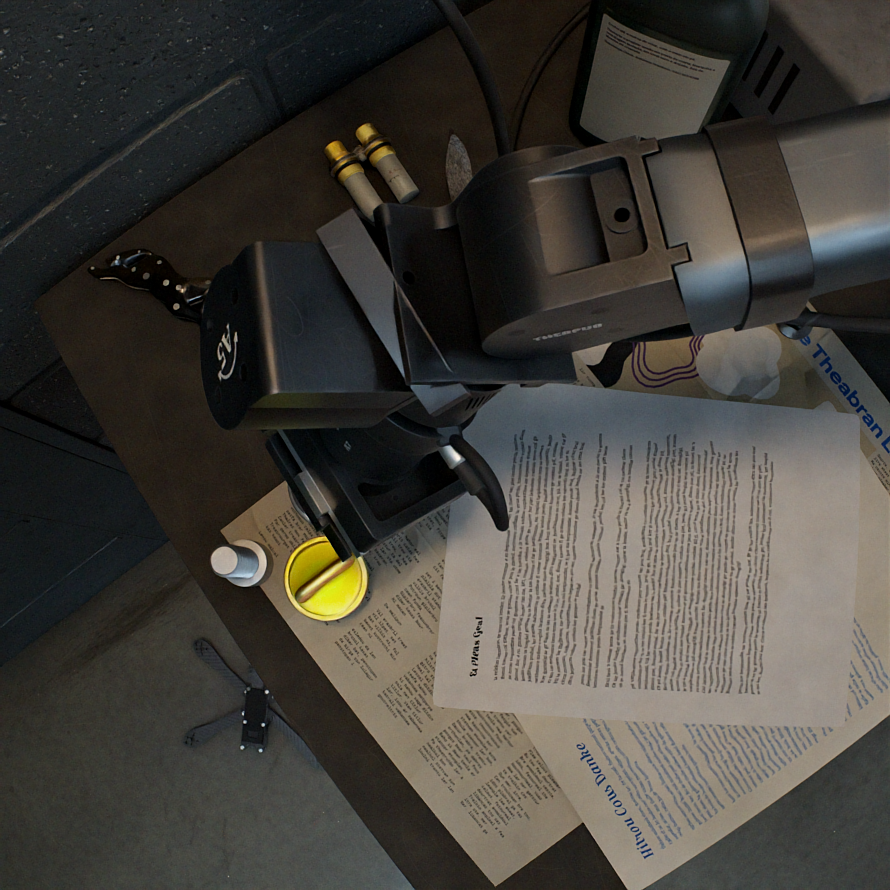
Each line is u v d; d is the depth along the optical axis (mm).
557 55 620
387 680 548
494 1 629
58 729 1407
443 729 542
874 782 1382
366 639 552
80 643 1433
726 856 1367
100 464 971
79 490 993
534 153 278
